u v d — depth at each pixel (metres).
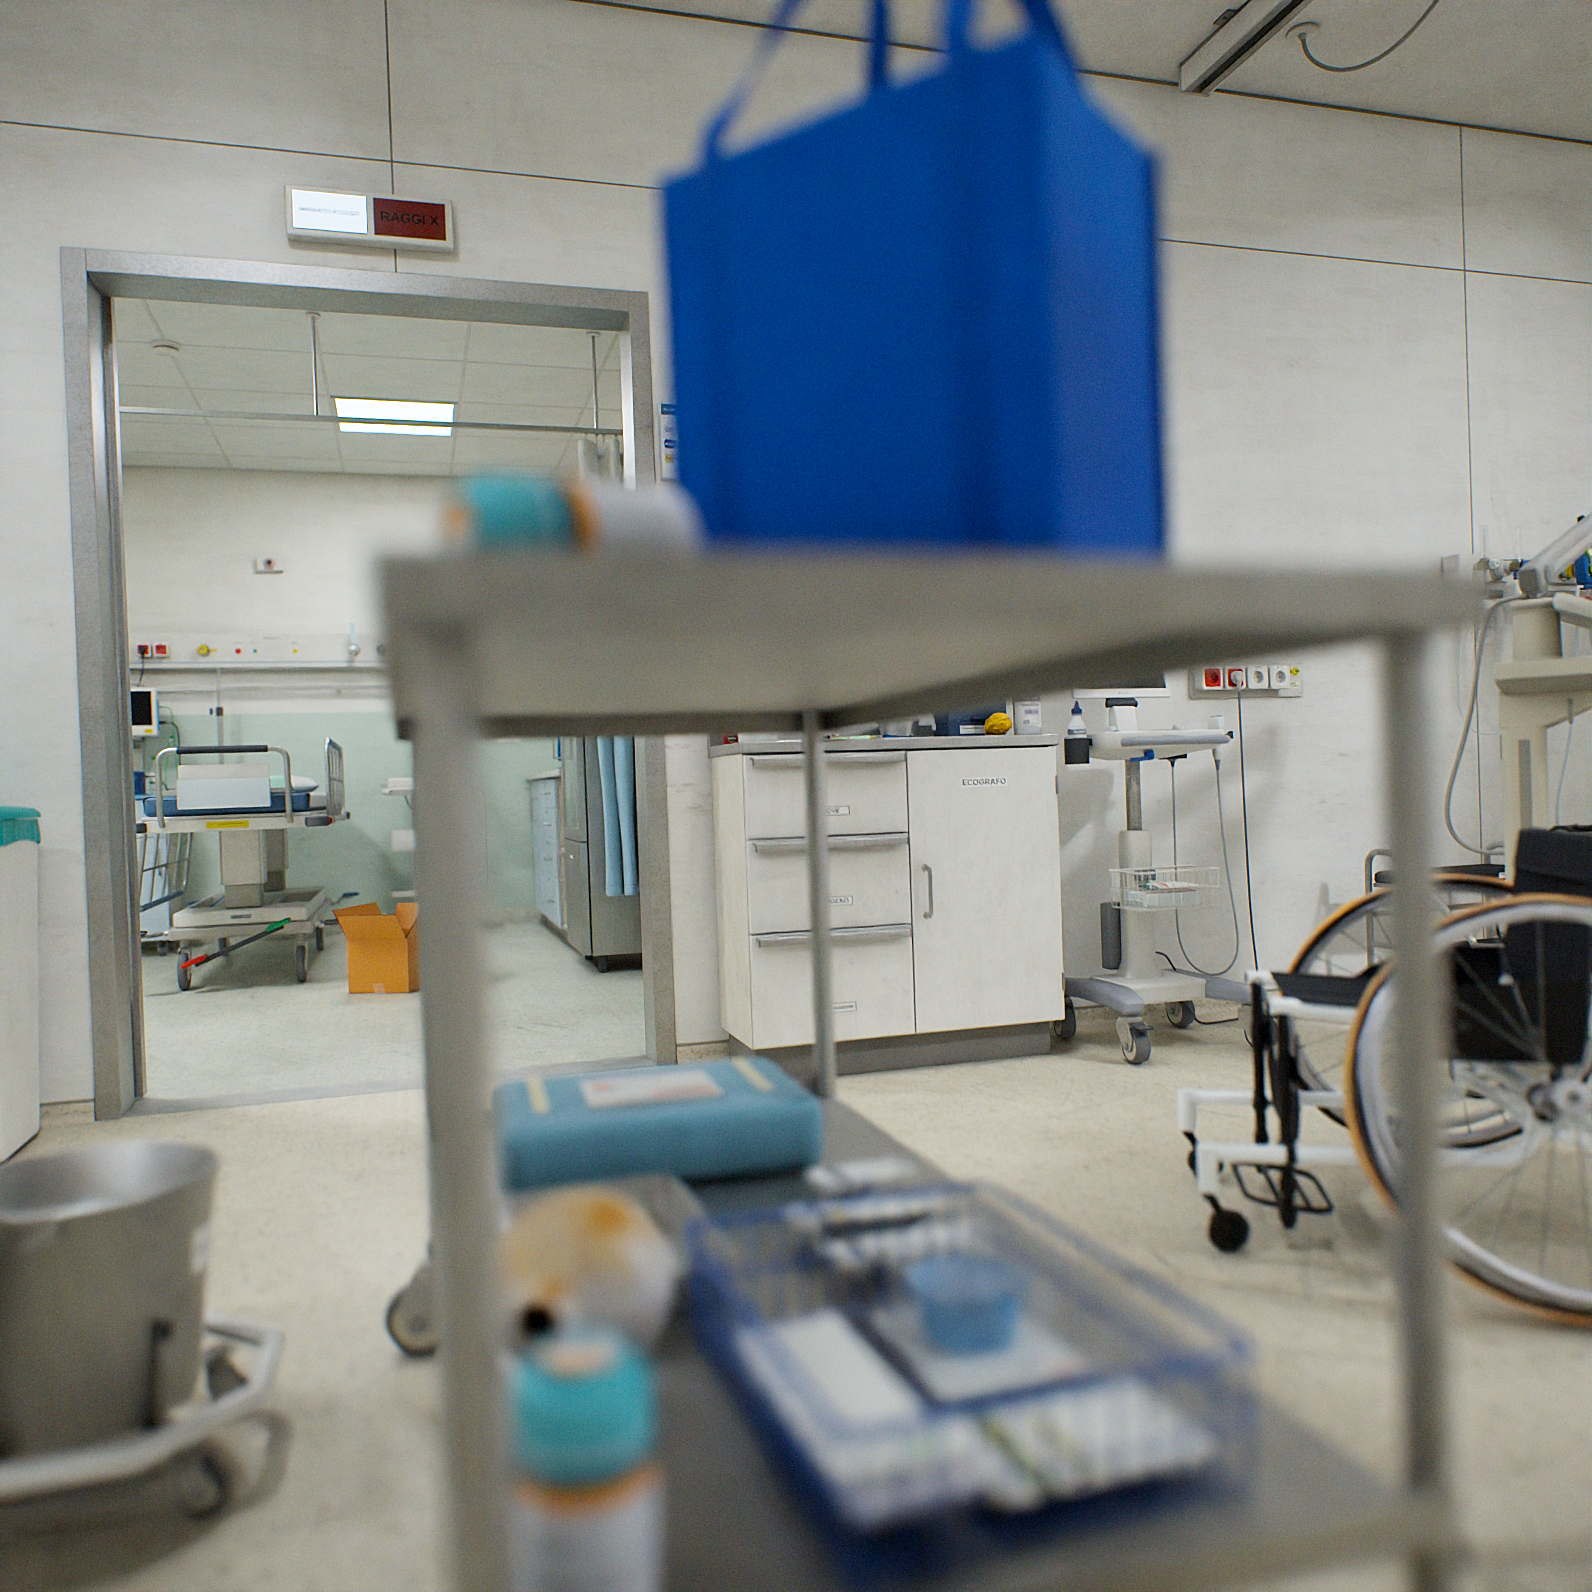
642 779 3.700
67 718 3.228
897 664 1.263
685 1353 1.099
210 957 5.427
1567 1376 1.629
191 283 3.334
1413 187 4.415
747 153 0.895
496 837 7.786
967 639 1.060
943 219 0.809
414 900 7.649
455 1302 0.629
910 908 3.455
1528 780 2.999
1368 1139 1.895
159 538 7.250
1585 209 4.633
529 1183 1.511
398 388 6.013
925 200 0.816
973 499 0.802
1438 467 4.447
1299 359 4.282
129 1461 1.335
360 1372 1.762
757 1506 0.861
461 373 5.832
